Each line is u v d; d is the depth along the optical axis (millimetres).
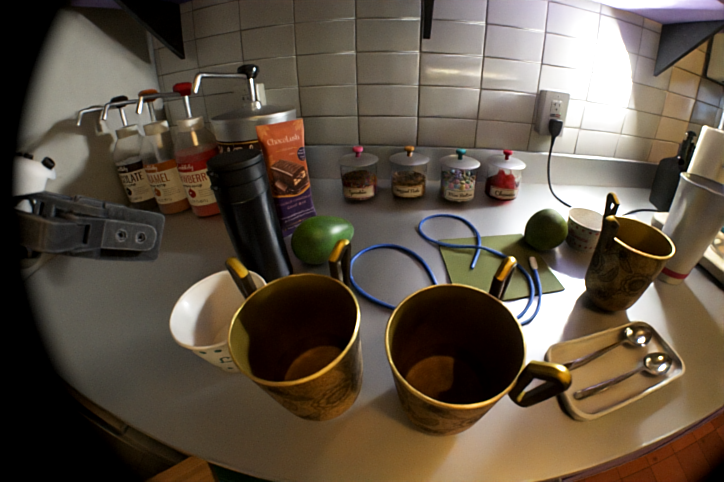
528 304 293
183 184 420
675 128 625
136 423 122
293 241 329
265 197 266
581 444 149
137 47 442
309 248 323
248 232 258
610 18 498
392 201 551
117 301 232
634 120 619
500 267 175
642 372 195
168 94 340
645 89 576
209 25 488
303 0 485
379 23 519
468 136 646
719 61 466
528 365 111
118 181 445
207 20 481
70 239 57
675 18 408
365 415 182
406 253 393
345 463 144
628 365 206
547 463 141
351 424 173
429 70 571
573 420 170
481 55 555
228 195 234
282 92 582
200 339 201
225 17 484
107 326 196
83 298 215
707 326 229
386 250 398
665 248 242
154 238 115
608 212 303
